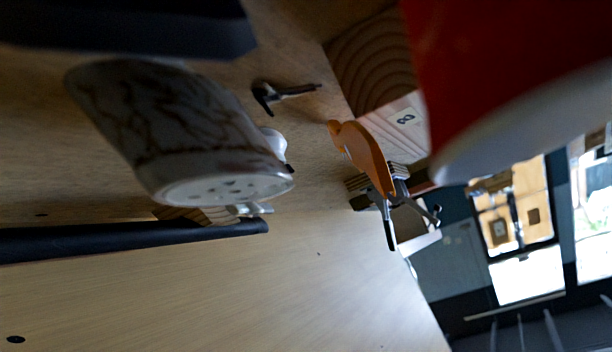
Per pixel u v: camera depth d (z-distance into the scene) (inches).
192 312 12.45
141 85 3.86
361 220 28.64
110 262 10.29
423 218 50.36
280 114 7.79
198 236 11.42
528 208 200.69
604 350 124.58
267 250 16.94
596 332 207.53
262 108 7.25
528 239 215.46
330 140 10.52
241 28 3.53
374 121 7.12
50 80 4.61
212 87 4.46
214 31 3.36
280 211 18.24
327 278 21.65
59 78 4.63
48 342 8.59
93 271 9.83
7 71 4.25
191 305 12.47
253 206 7.69
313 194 17.03
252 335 14.88
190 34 3.27
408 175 18.16
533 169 184.68
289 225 19.08
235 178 4.91
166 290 11.72
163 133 4.11
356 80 6.21
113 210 9.88
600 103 3.40
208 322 12.98
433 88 2.31
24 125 5.26
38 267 8.72
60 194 7.83
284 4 4.75
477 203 199.85
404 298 34.67
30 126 5.33
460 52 1.97
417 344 35.45
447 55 2.04
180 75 4.10
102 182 7.97
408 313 34.85
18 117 5.06
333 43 5.84
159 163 4.21
